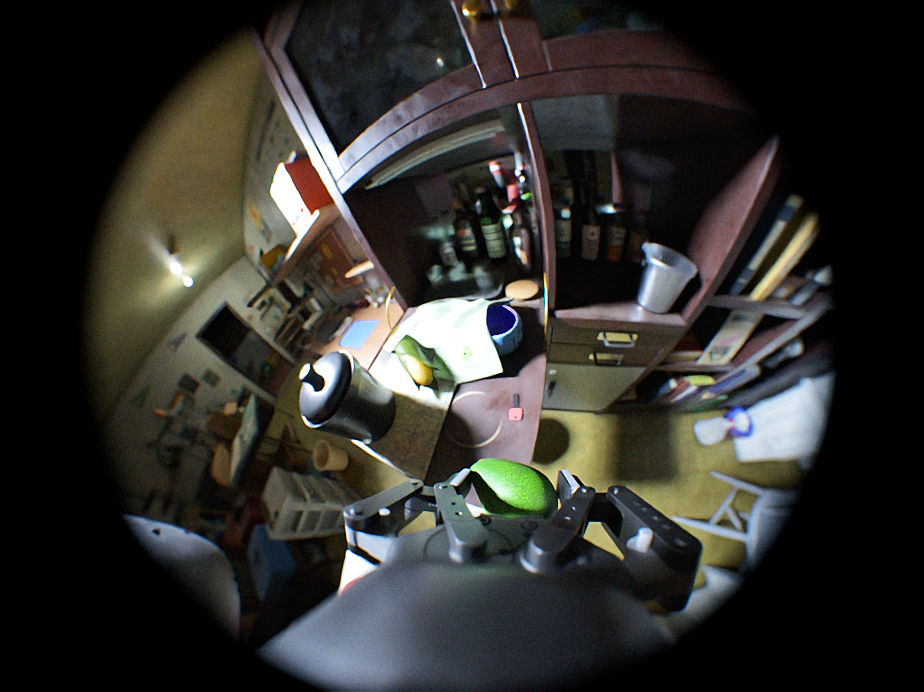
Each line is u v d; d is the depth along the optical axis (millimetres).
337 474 1053
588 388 636
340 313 1378
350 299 1437
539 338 351
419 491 76
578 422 878
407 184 497
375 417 271
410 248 578
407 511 67
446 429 288
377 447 289
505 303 373
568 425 896
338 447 1261
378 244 447
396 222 494
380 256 463
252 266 1681
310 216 456
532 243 447
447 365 375
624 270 410
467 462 236
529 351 339
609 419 786
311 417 189
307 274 1323
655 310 267
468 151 359
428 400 335
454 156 388
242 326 2468
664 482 320
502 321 400
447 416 305
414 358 344
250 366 2690
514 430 250
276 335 2372
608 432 737
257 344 2935
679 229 167
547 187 198
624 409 706
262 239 1048
